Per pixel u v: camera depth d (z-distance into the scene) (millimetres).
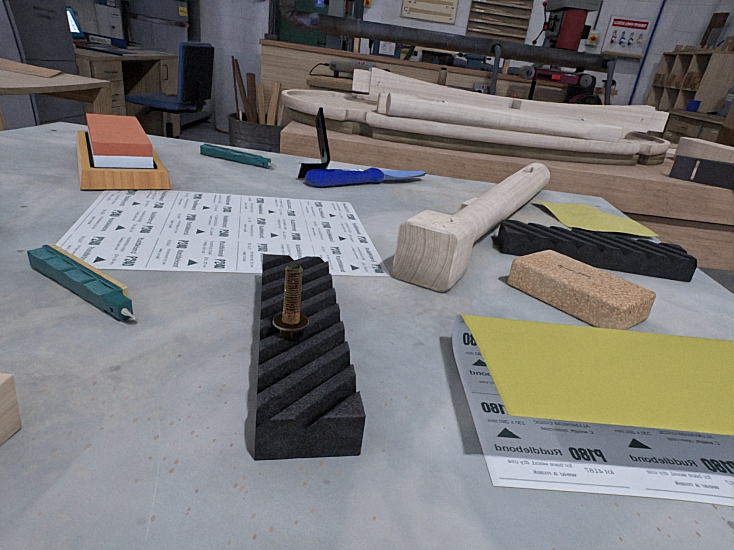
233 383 303
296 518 225
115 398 279
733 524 259
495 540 229
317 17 3225
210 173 712
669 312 485
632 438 306
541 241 562
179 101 3928
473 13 5518
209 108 5985
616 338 349
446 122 1148
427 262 450
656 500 264
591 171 1137
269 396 257
